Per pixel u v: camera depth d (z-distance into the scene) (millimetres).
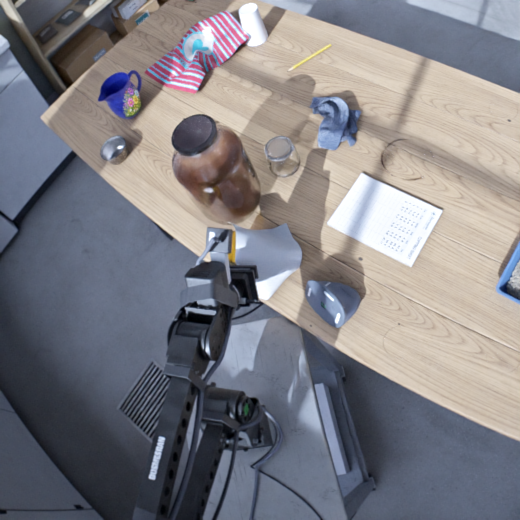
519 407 751
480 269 929
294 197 1039
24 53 2102
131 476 1275
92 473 1249
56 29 2102
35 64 2205
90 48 2299
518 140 1132
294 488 710
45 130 1927
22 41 2049
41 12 2100
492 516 1256
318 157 1106
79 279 1793
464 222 997
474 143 1128
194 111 1204
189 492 498
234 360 872
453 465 1388
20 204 1884
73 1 2269
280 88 1249
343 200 1024
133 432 1395
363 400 1547
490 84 1249
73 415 1393
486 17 2888
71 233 1941
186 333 598
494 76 2557
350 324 860
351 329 854
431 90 1237
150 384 1534
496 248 957
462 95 1225
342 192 1046
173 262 1879
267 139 1141
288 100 1221
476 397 768
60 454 1269
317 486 716
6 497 729
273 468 734
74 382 1487
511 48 2703
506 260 940
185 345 580
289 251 916
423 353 824
